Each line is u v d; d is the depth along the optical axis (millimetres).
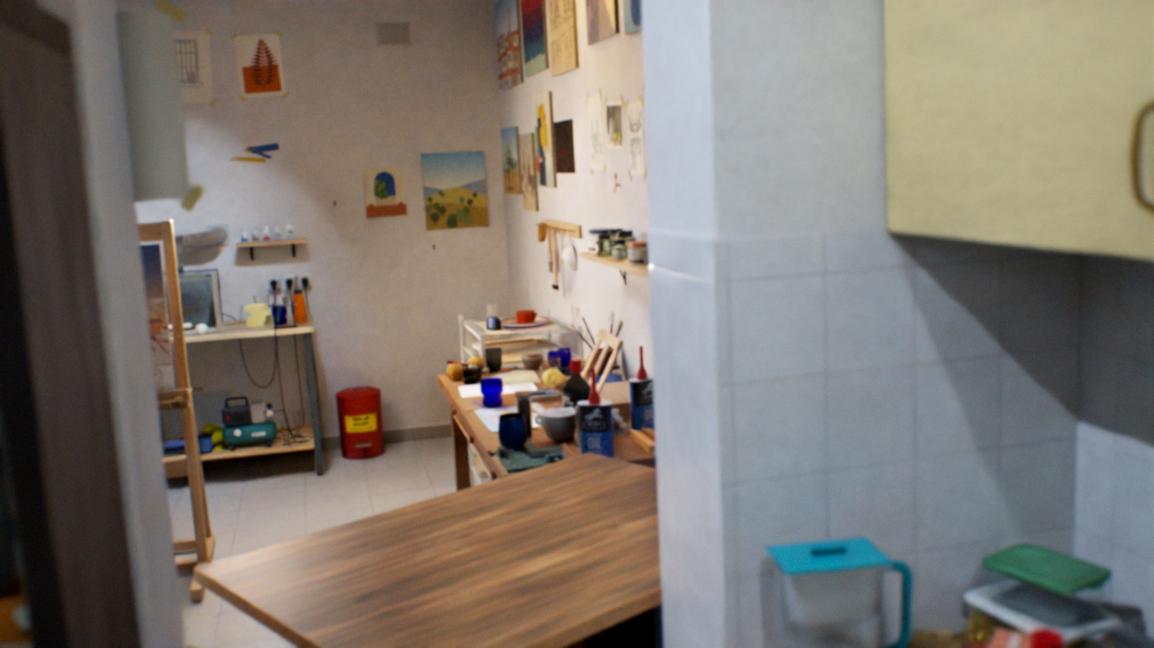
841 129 1565
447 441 6650
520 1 5681
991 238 1349
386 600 1975
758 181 1544
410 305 6598
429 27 6409
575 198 4879
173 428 6277
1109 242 1147
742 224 1546
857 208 1588
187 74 6109
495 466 3216
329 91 6315
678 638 1847
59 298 1125
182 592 4422
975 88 1354
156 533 1544
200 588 4301
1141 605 1622
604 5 4103
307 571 2137
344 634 1837
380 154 6435
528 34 5470
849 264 1592
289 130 6288
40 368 1024
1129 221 1116
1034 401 1705
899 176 1547
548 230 5282
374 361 6588
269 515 5374
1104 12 1123
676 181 1672
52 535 1018
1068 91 1188
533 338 5418
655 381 1852
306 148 6325
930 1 1432
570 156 4827
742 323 1562
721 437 1578
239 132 6221
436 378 6697
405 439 6693
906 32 1496
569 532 2289
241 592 2044
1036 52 1235
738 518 1602
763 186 1547
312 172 6352
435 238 6582
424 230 6559
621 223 4196
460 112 6520
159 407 4315
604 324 4573
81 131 1315
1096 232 1165
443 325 6665
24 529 1011
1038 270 1675
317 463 6015
